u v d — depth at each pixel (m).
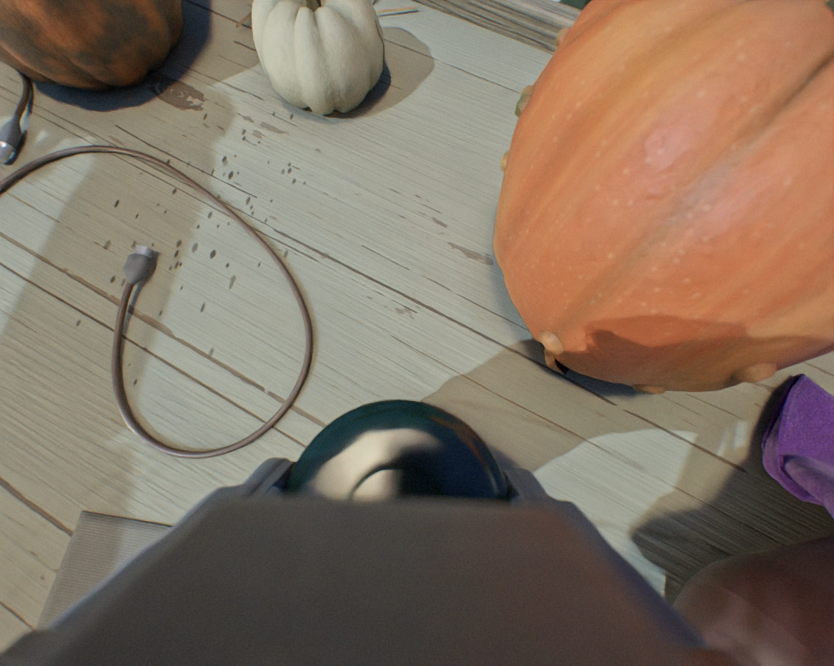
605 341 0.124
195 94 0.259
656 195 0.086
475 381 0.197
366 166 0.240
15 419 0.190
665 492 0.181
